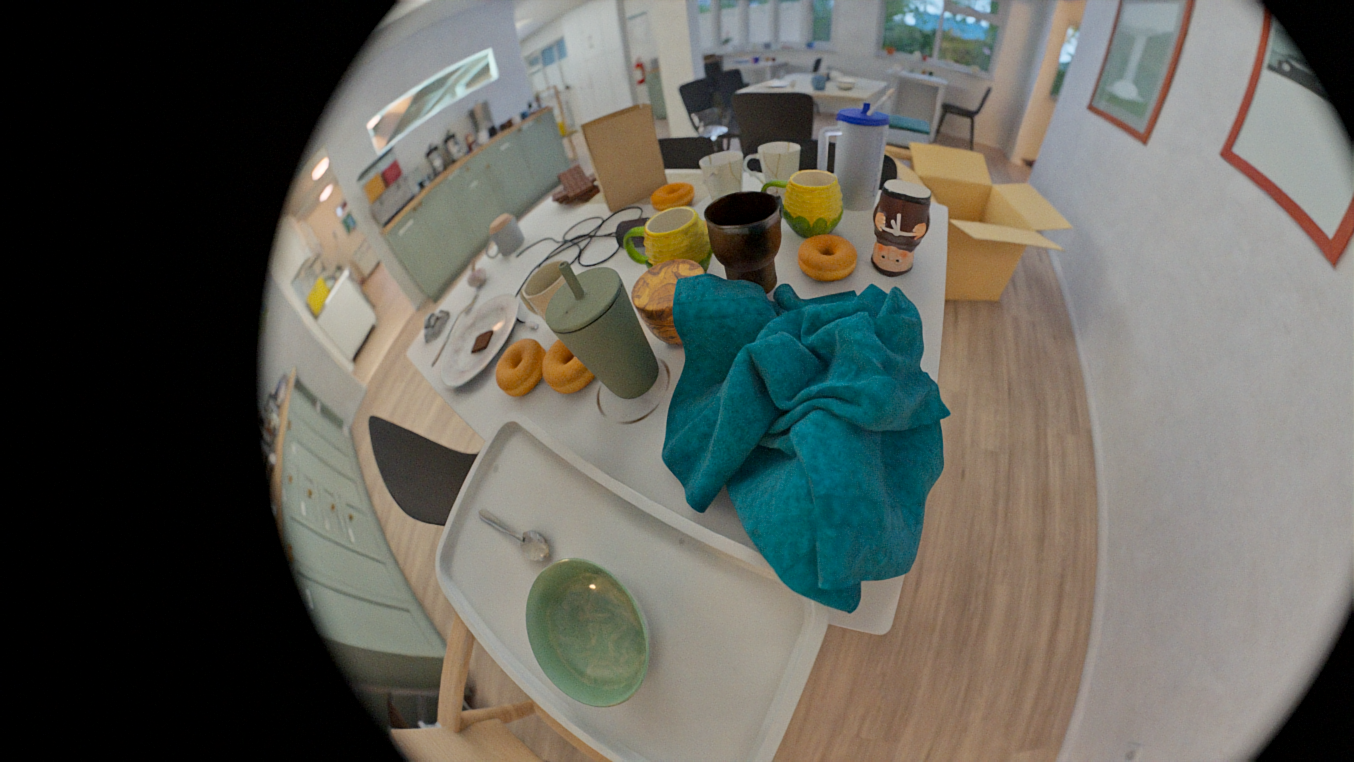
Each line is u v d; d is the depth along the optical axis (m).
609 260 0.524
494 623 0.166
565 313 0.252
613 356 0.298
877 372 0.281
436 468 0.354
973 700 0.662
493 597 0.182
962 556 0.941
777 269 0.511
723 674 0.193
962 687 0.692
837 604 0.215
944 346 1.420
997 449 1.157
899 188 0.424
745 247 0.384
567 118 3.963
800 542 0.221
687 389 0.379
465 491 0.225
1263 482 0.317
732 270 0.431
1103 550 0.885
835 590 0.218
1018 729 0.572
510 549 0.217
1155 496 0.734
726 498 0.316
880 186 0.738
